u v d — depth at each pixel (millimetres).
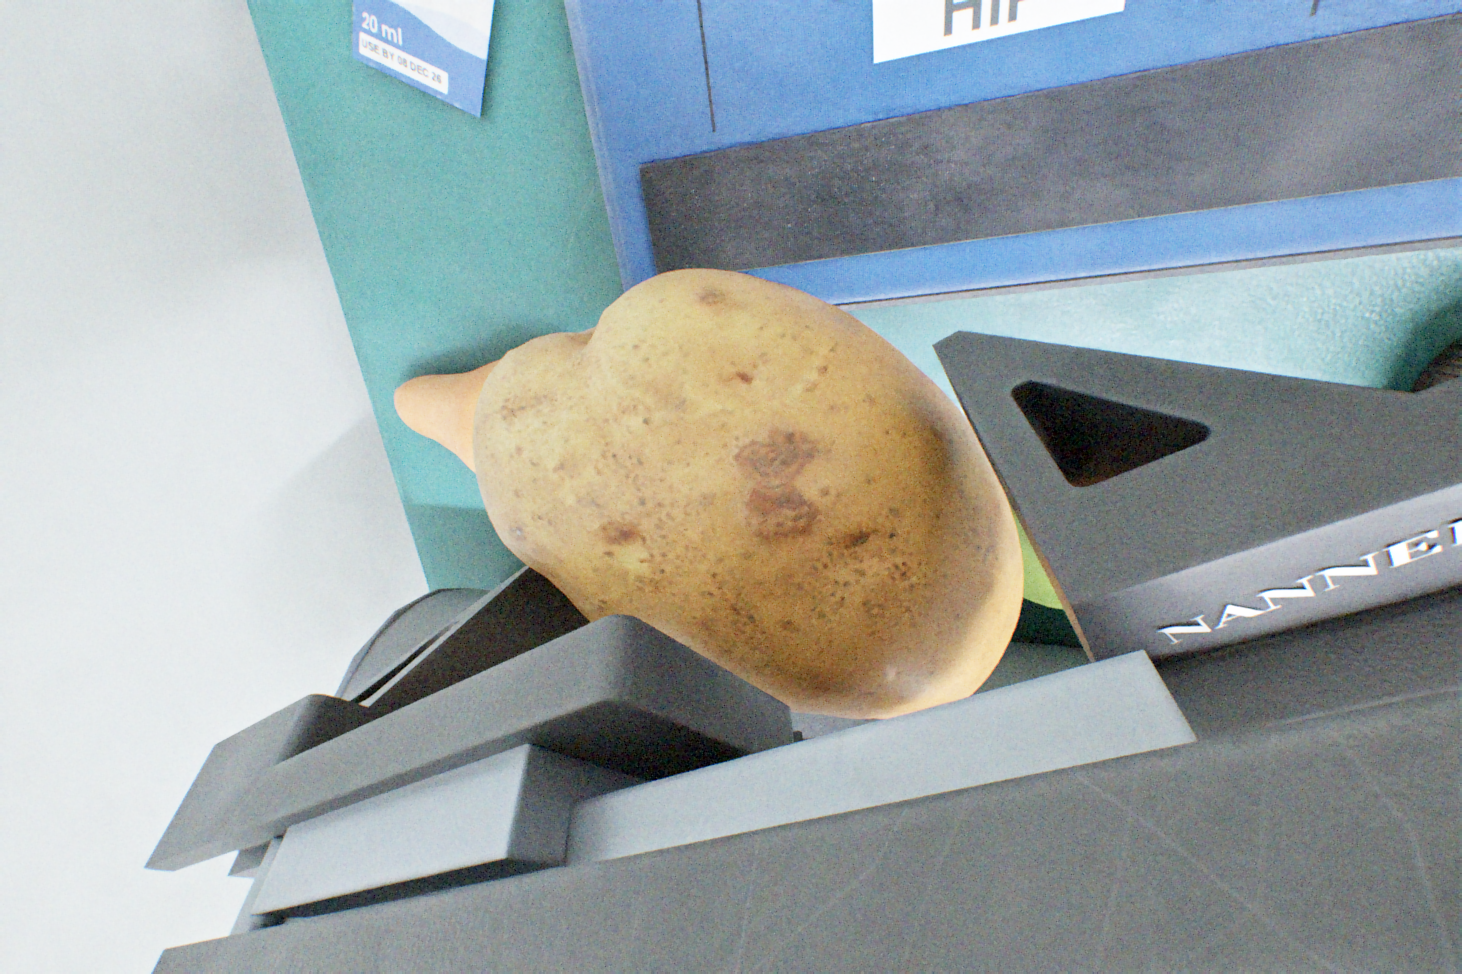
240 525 346
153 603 306
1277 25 153
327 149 257
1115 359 59
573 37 194
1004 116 172
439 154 247
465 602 293
